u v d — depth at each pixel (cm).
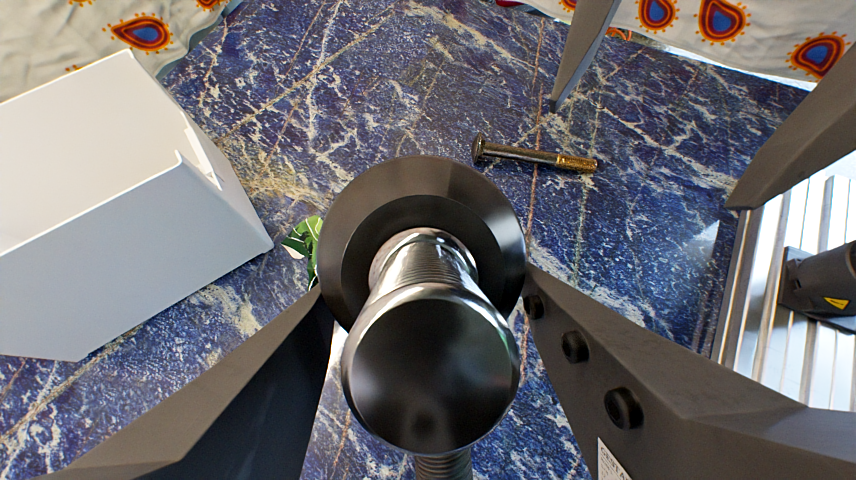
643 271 43.0
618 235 44.9
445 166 8.5
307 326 8.4
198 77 59.5
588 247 44.5
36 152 38.3
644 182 47.7
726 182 47.1
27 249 28.2
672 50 170.9
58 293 33.0
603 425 6.7
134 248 34.0
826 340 35.2
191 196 33.1
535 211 46.8
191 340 42.3
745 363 34.8
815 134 6.5
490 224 8.0
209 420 5.5
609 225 45.5
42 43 46.6
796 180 6.7
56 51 48.1
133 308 40.3
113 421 39.3
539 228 45.8
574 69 7.7
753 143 49.2
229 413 5.8
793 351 35.0
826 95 7.4
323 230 8.8
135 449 5.1
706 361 5.6
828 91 7.5
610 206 46.5
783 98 52.0
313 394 8.6
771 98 52.1
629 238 44.7
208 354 41.6
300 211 48.5
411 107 54.7
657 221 45.4
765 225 40.2
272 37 62.5
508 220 8.6
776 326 36.0
